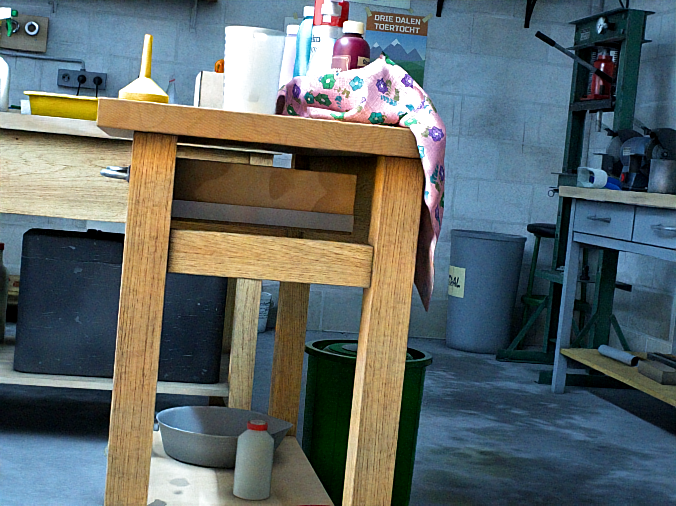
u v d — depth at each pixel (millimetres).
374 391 1615
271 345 4866
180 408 2364
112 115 1496
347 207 1657
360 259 1604
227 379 3085
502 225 5570
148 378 1556
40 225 5180
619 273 5142
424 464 3075
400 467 2520
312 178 1644
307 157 2455
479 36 5463
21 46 5062
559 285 5083
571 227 4316
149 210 1536
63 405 3359
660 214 3599
